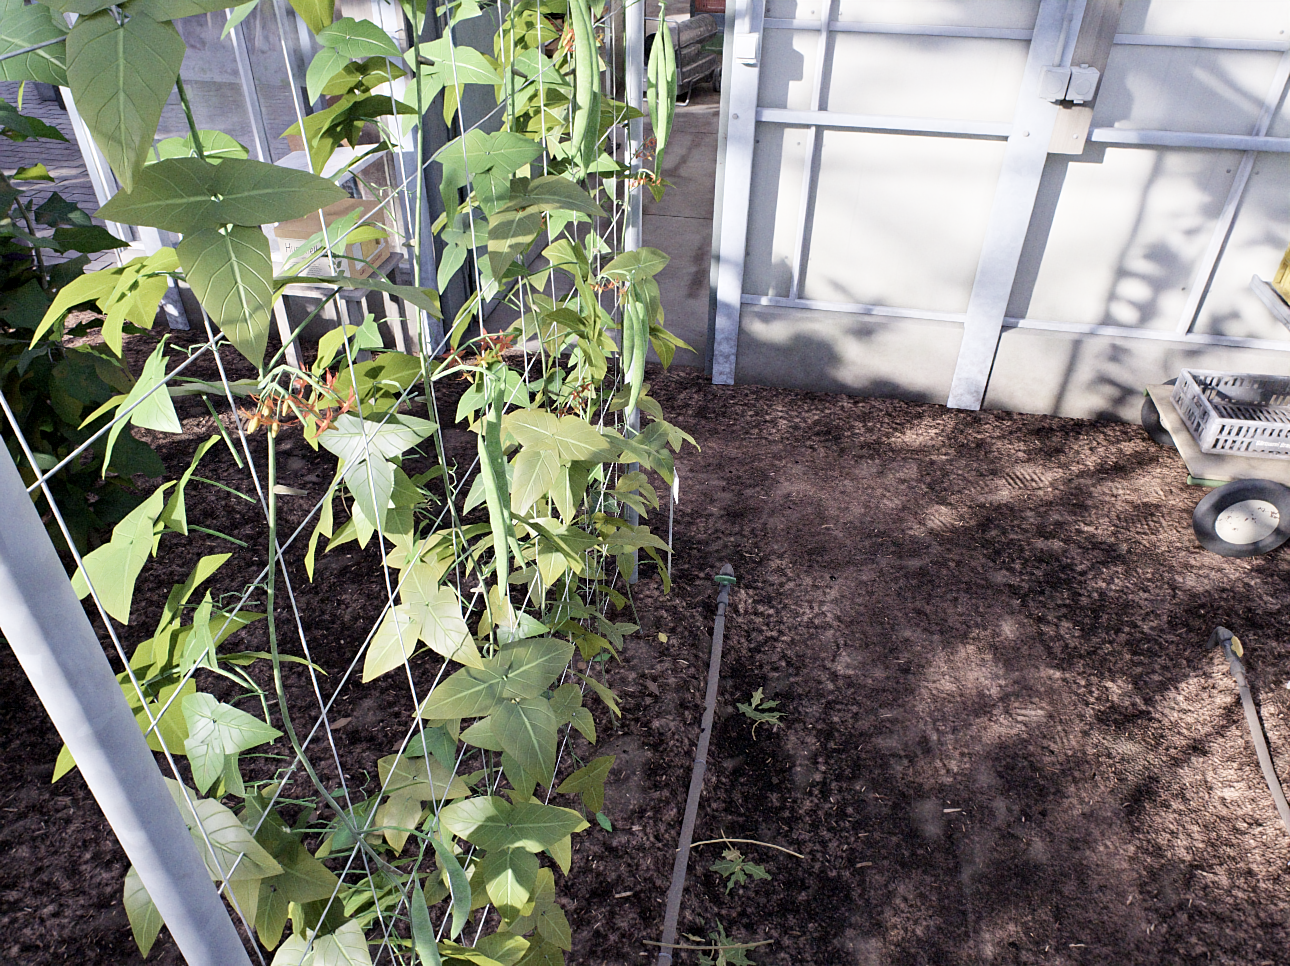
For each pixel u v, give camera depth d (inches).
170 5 14.60
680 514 108.41
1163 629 93.81
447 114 40.79
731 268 122.98
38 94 258.44
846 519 107.98
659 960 63.41
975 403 127.85
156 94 14.75
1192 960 66.60
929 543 104.55
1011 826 75.30
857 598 97.18
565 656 42.72
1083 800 77.38
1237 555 102.65
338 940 35.97
